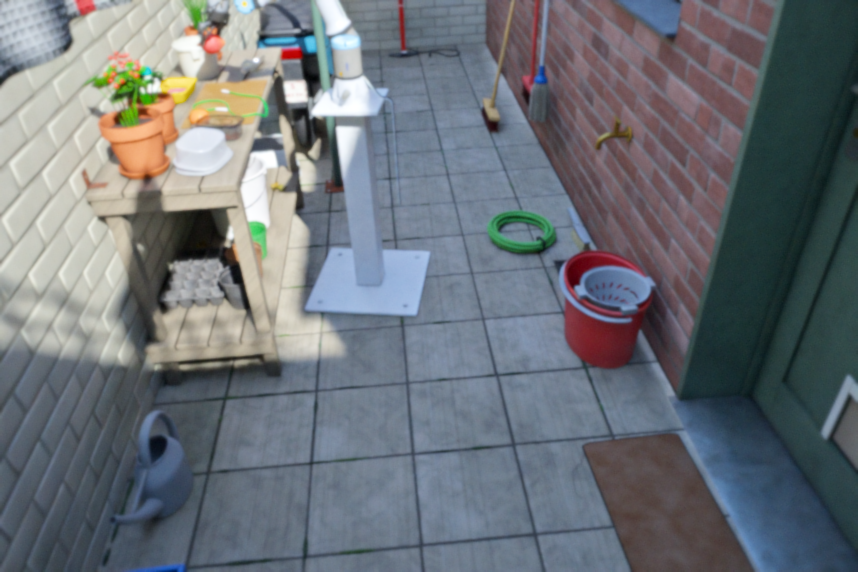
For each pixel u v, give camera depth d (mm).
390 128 4044
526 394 2184
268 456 2016
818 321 1772
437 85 4632
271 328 2195
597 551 1718
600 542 1738
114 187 1841
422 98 4441
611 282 2264
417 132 3979
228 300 2334
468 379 2251
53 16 477
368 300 2613
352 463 1981
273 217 2802
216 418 2153
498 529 1782
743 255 1805
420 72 4875
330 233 3066
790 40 1466
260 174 2583
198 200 1855
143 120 1884
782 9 1425
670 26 2002
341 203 3298
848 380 1659
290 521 1827
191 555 1756
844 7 1433
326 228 3106
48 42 473
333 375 2293
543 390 2196
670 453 1954
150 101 2081
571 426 2066
